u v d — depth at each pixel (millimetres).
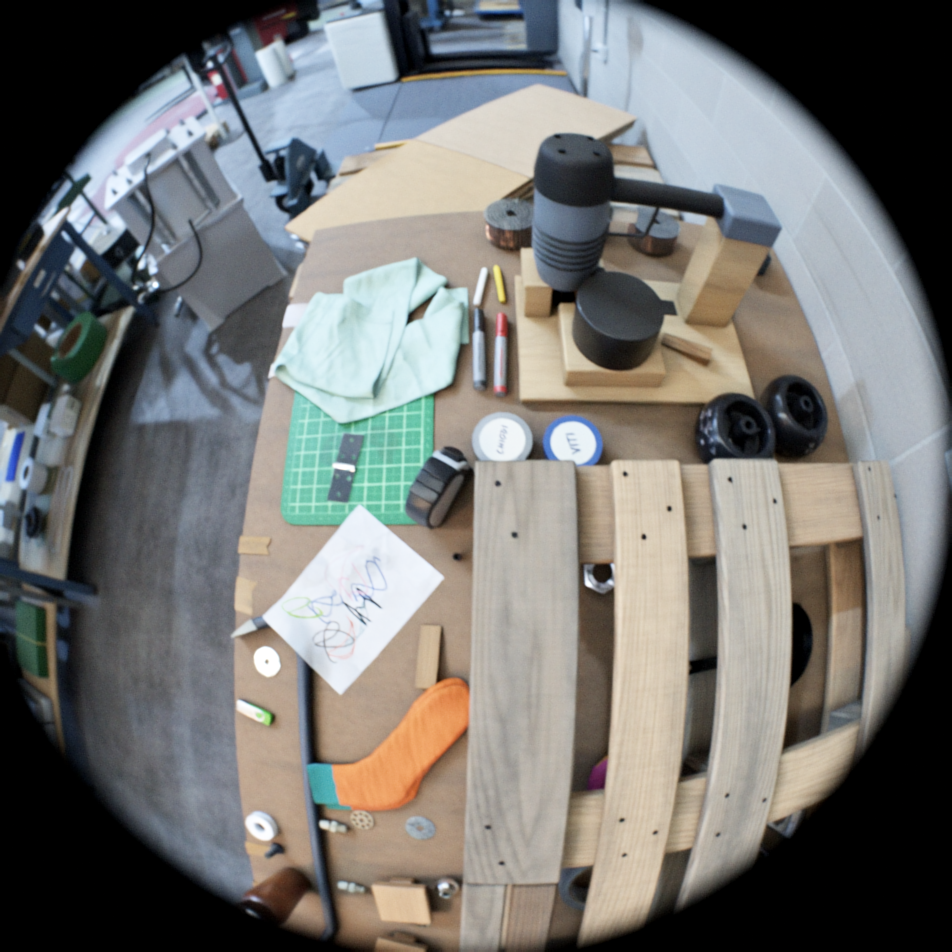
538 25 2222
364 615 542
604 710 472
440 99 2204
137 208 1100
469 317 674
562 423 566
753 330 622
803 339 608
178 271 1373
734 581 377
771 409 512
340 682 515
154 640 1288
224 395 1591
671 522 405
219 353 1670
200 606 1320
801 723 411
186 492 1470
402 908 359
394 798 441
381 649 526
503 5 3151
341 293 721
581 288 519
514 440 565
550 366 614
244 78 2827
